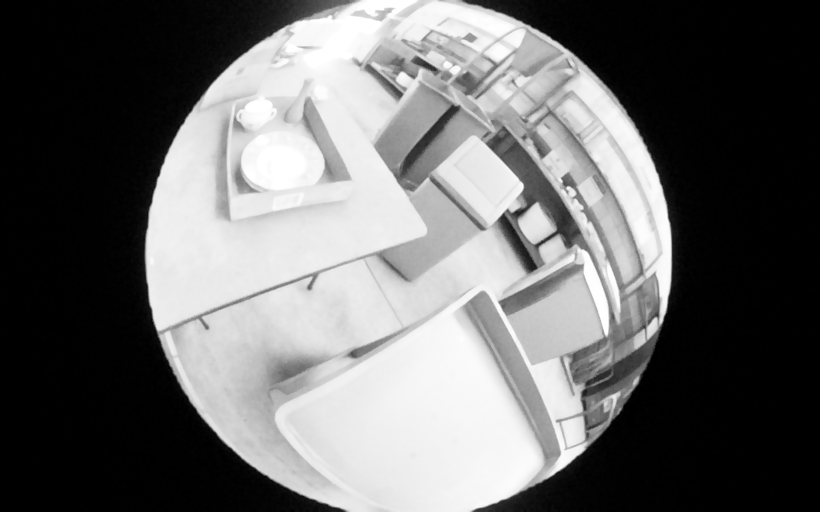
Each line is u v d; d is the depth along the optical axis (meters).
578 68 1.352
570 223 2.460
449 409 0.372
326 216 0.492
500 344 0.493
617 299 1.693
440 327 0.454
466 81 2.514
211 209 0.337
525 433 0.426
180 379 0.417
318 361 0.996
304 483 0.527
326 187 0.456
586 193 2.194
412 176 1.649
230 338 0.791
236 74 0.350
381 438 0.285
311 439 0.231
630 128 1.195
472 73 2.607
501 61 2.169
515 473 0.333
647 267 1.635
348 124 0.701
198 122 0.346
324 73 2.394
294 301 1.071
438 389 0.383
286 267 0.393
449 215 1.125
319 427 0.250
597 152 1.892
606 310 1.129
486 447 0.357
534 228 2.328
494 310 0.485
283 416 0.191
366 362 0.285
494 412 0.417
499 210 1.051
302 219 0.456
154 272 0.189
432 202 1.123
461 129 1.300
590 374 1.960
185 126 0.292
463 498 0.243
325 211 0.497
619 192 1.829
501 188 1.039
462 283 1.790
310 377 0.787
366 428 0.285
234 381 0.699
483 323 0.512
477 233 1.117
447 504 0.220
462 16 2.003
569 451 1.539
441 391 0.384
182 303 0.235
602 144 1.788
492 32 1.956
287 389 0.708
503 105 1.951
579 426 1.896
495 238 2.406
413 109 1.220
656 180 1.113
